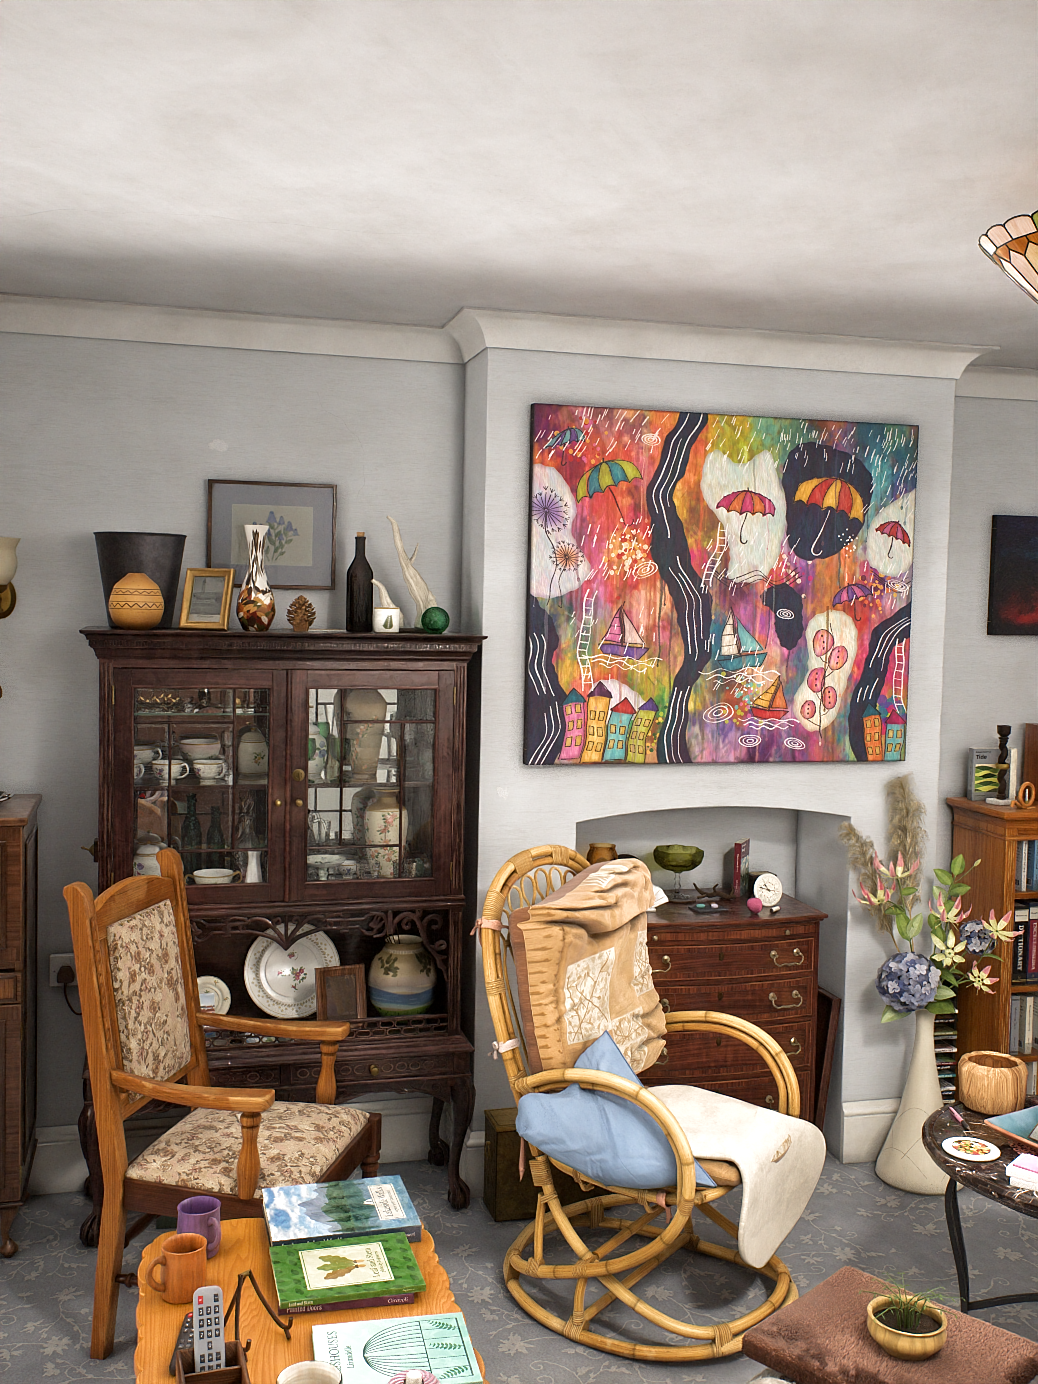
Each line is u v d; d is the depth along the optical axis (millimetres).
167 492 3969
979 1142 2992
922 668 4302
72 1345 3203
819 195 2686
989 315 3754
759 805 4190
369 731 3951
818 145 2396
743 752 4122
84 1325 3289
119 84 2185
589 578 3961
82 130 2407
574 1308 3262
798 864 4623
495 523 3918
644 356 3992
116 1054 3192
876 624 4208
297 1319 2388
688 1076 4103
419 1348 2275
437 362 4146
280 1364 2250
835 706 4190
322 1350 2264
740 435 4052
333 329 4013
